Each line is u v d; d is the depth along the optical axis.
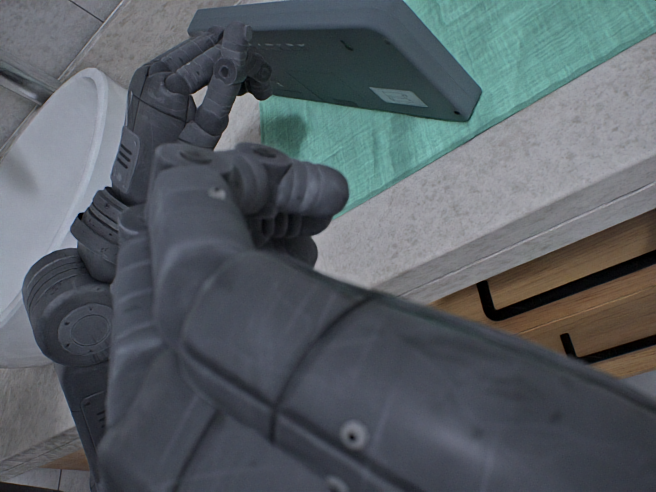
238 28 0.328
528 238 0.350
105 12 0.726
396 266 0.377
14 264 0.787
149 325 0.084
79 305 0.369
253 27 0.398
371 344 0.056
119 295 0.092
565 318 0.534
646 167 0.294
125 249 0.104
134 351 0.080
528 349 0.057
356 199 0.426
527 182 0.329
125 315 0.086
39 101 0.724
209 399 0.064
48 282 0.378
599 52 0.325
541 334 0.566
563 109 0.329
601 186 0.306
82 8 0.718
